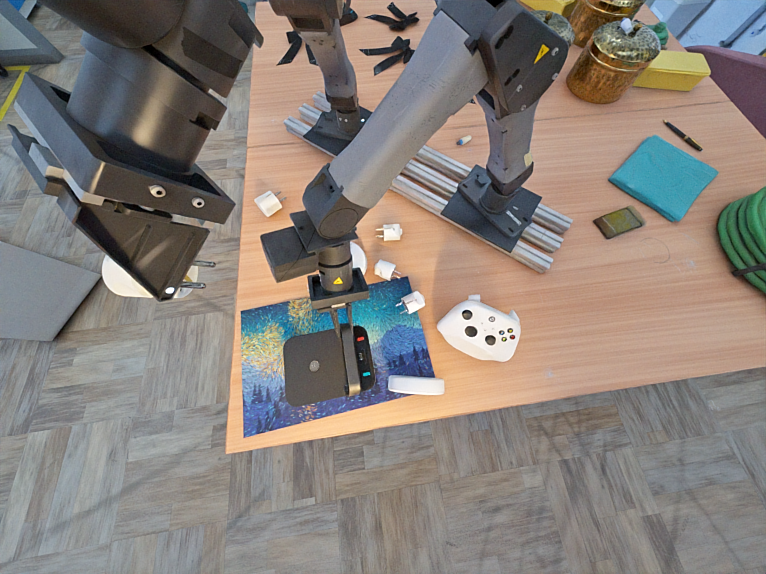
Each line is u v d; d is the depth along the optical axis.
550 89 0.800
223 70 0.144
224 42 0.136
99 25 0.099
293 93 0.780
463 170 0.650
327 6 0.310
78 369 1.220
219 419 1.152
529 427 1.156
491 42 0.183
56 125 0.127
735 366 0.513
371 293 0.553
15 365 1.223
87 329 1.286
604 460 1.115
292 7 0.313
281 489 1.064
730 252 0.582
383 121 0.244
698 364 0.513
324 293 0.427
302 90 0.785
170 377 1.212
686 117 0.762
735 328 0.540
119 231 0.152
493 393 0.489
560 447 1.130
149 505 1.041
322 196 0.294
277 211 0.629
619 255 0.597
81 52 2.052
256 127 0.728
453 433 1.144
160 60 0.132
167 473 1.080
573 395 0.490
